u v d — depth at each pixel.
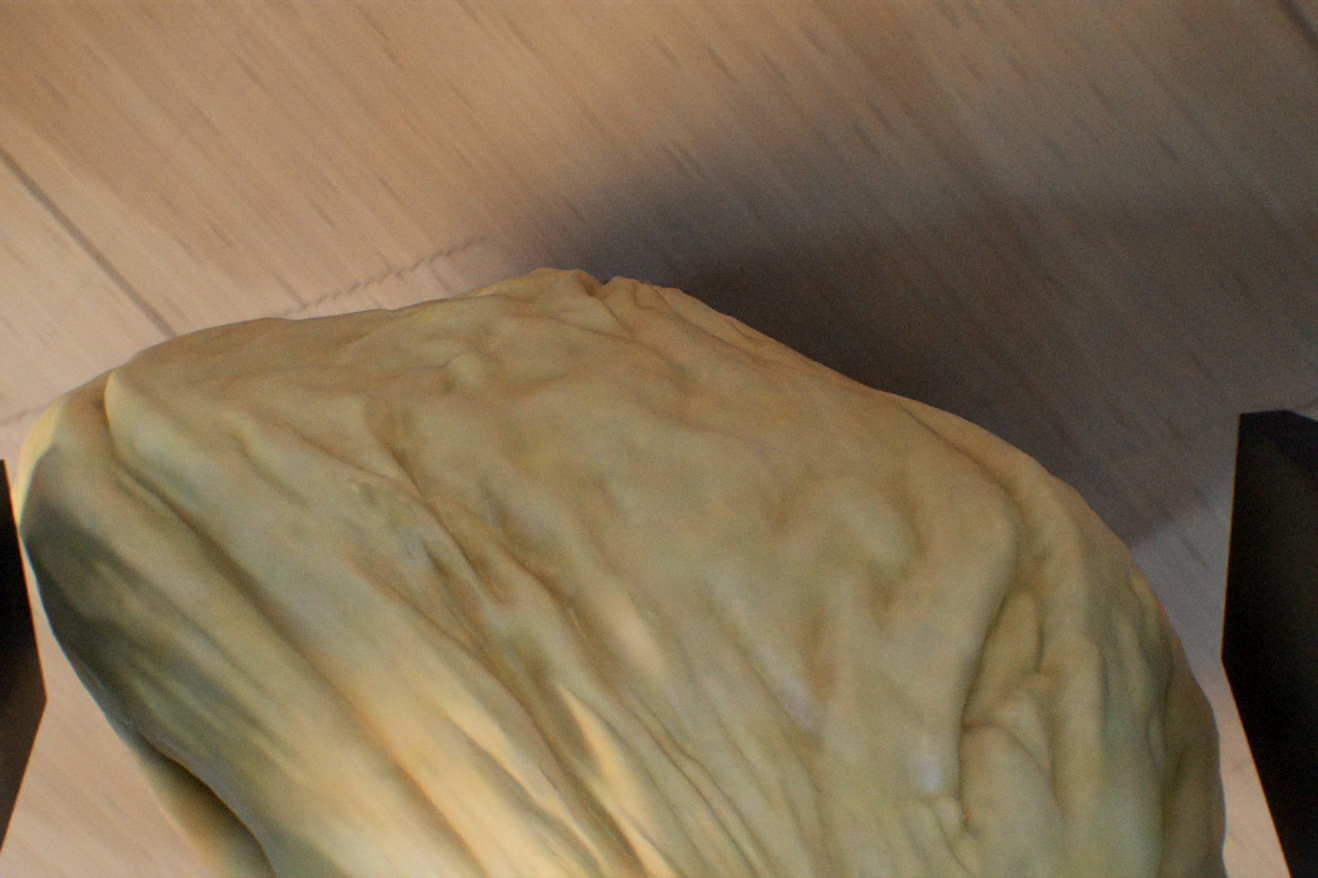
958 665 0.098
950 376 0.122
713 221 0.120
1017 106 0.117
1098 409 0.122
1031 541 0.104
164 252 0.124
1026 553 0.104
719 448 0.101
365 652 0.095
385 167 0.121
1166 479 0.123
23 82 0.121
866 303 0.121
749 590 0.097
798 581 0.098
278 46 0.119
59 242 0.124
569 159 0.120
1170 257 0.119
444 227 0.122
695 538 0.098
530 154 0.120
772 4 0.116
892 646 0.098
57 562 0.104
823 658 0.097
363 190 0.121
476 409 0.102
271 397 0.103
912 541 0.101
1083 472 0.123
